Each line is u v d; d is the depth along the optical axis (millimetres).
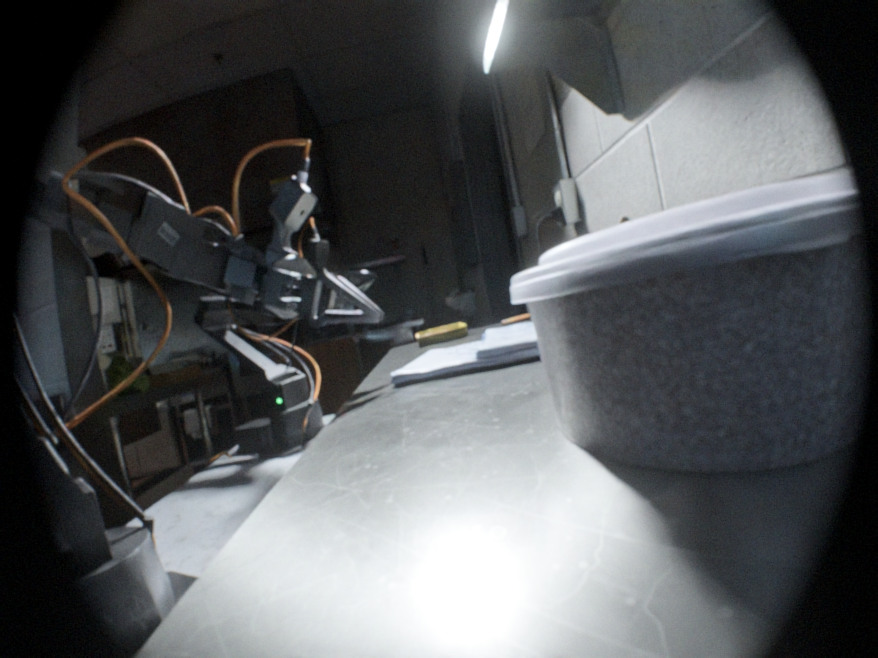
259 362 946
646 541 90
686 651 59
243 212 3869
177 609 101
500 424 206
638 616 70
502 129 1744
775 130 453
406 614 86
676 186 689
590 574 85
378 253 4307
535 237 1560
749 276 96
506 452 168
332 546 123
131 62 2409
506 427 200
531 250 1641
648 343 116
